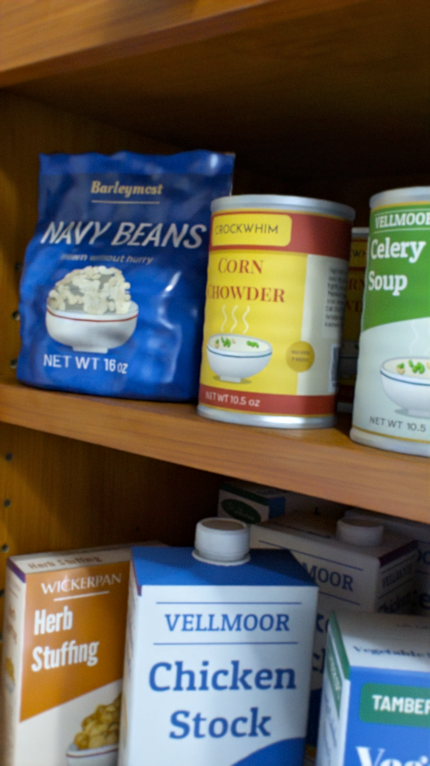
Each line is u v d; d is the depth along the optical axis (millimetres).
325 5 284
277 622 389
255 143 563
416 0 301
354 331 410
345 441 309
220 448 332
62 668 460
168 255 400
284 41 355
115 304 396
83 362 407
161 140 575
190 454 343
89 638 468
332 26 333
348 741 303
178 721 385
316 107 459
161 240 408
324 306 336
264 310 330
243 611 385
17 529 514
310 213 327
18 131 481
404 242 286
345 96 433
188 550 419
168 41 333
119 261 405
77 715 470
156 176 421
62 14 360
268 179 691
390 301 291
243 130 527
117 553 490
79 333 401
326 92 428
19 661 446
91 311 401
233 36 353
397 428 289
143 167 426
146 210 422
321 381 340
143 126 536
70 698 466
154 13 321
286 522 513
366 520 494
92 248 420
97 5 344
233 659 387
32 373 421
